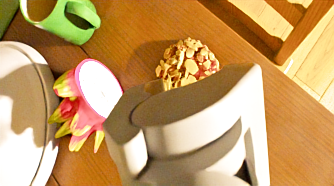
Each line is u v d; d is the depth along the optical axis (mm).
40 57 375
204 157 81
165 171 80
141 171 81
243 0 1064
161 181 69
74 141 303
